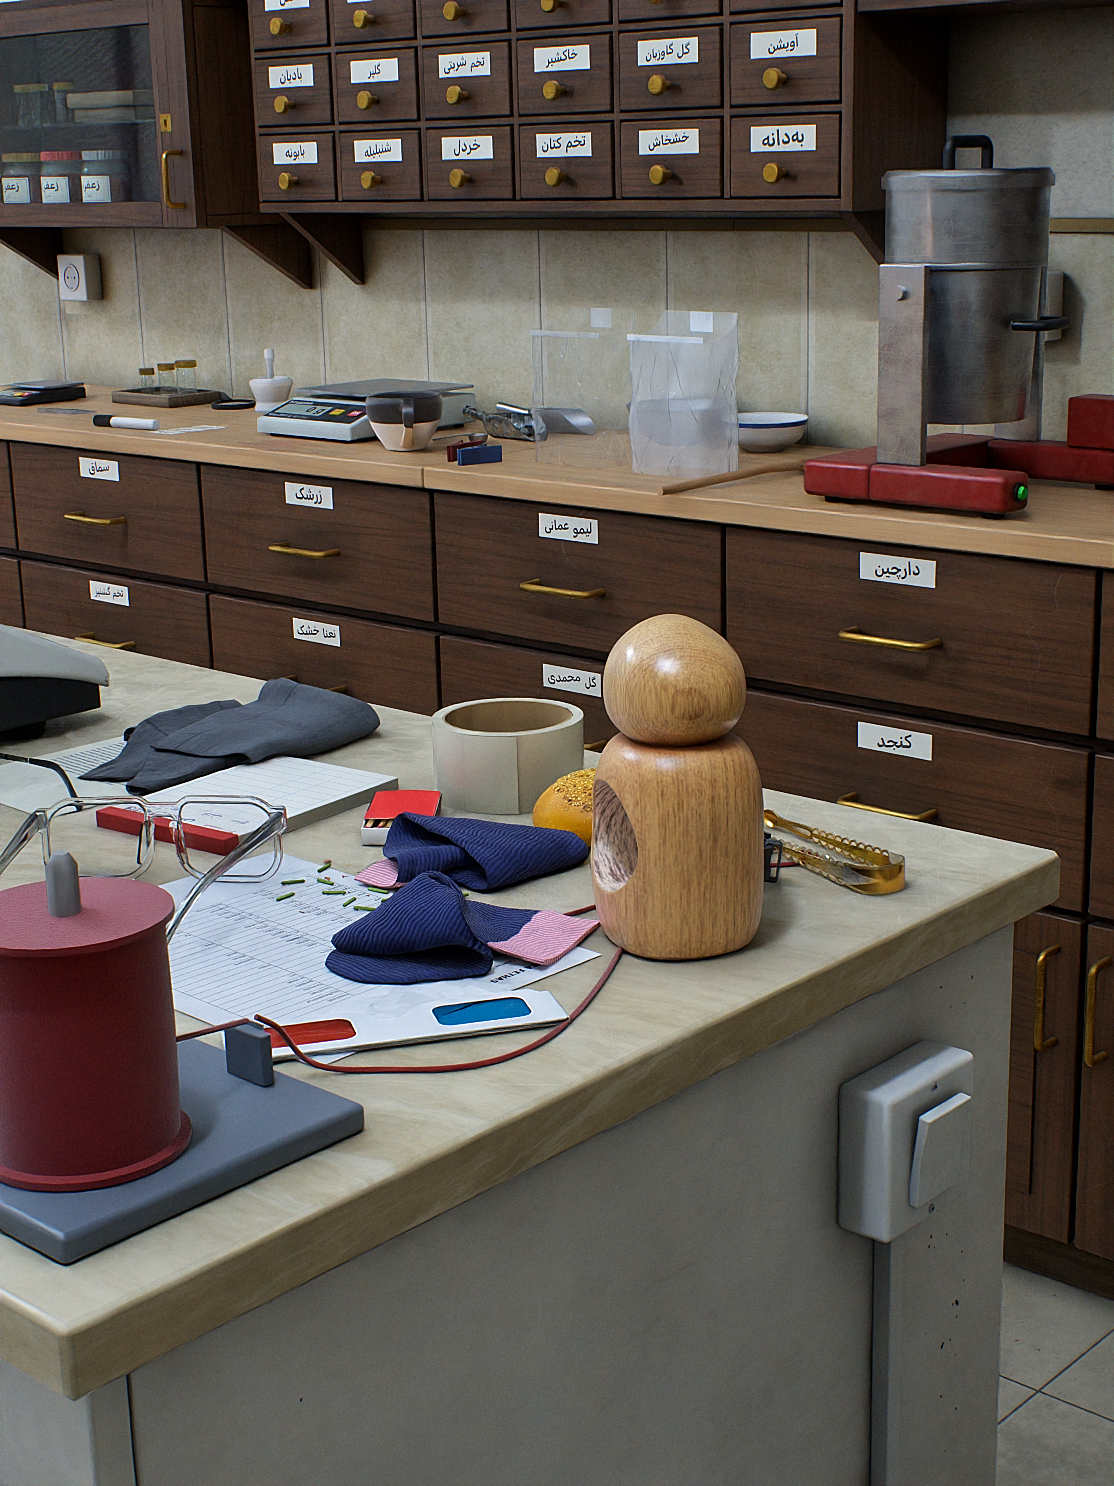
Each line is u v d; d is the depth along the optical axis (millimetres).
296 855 1208
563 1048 937
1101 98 2603
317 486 3049
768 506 2502
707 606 2614
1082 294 2674
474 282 3367
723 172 2772
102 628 3477
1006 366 2431
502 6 2954
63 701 1471
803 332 2968
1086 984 2365
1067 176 2654
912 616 2416
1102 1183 2406
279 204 3350
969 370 2424
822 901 1113
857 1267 1131
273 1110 855
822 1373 1122
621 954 1046
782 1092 1052
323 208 3285
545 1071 914
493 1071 916
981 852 1184
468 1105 883
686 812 1007
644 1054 934
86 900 814
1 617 3671
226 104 3404
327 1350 844
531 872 1151
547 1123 890
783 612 2538
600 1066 918
